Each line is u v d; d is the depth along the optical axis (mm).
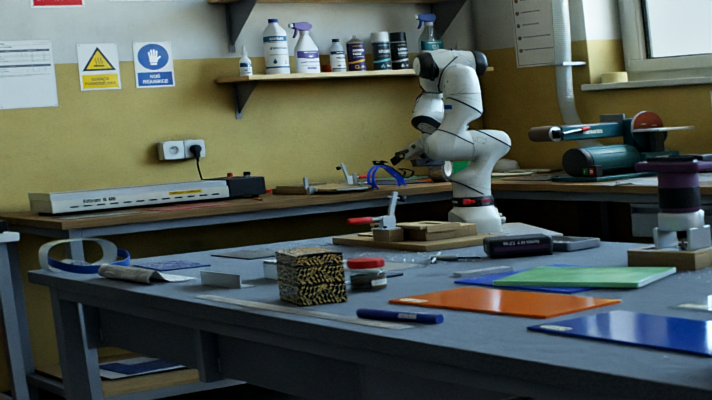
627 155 4329
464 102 3826
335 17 5110
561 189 4200
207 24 4801
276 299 2008
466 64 3912
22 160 4417
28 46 4417
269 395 4491
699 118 4563
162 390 4004
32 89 4430
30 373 4346
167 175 4723
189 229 4776
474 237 2655
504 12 5322
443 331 1627
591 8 4978
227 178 4444
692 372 1280
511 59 5328
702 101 4541
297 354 1979
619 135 4446
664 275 1974
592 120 4999
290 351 1995
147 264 2602
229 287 2185
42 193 4089
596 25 4993
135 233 4657
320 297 1923
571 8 5006
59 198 4061
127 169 4636
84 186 4546
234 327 1998
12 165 4398
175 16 4728
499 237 2408
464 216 3810
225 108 4850
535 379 1399
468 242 2611
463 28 5463
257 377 2090
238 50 4875
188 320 2122
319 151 5080
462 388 1890
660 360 1353
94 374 3876
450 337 1580
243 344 2113
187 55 4758
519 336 1557
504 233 3770
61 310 2583
